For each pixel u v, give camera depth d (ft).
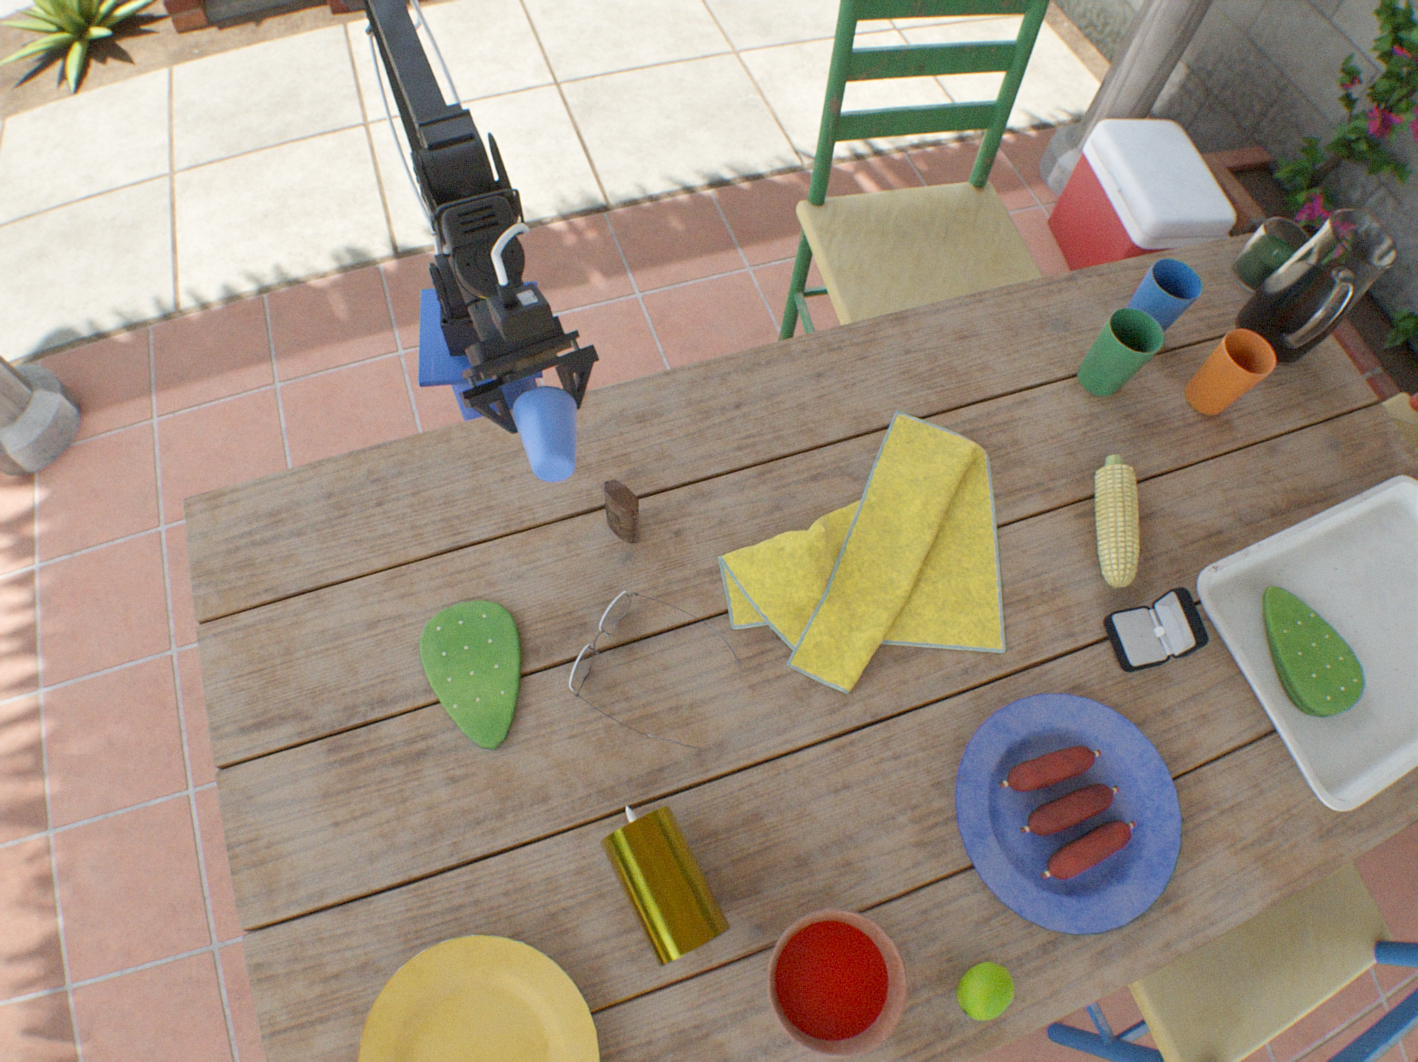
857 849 2.690
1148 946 2.591
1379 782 2.744
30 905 4.604
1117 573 3.009
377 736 2.767
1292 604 3.037
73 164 7.172
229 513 3.078
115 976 4.491
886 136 4.892
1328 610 3.117
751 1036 2.447
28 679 5.182
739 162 7.419
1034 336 3.610
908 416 3.391
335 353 6.353
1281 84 6.623
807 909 2.607
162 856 4.791
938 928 2.598
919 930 2.594
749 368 3.461
